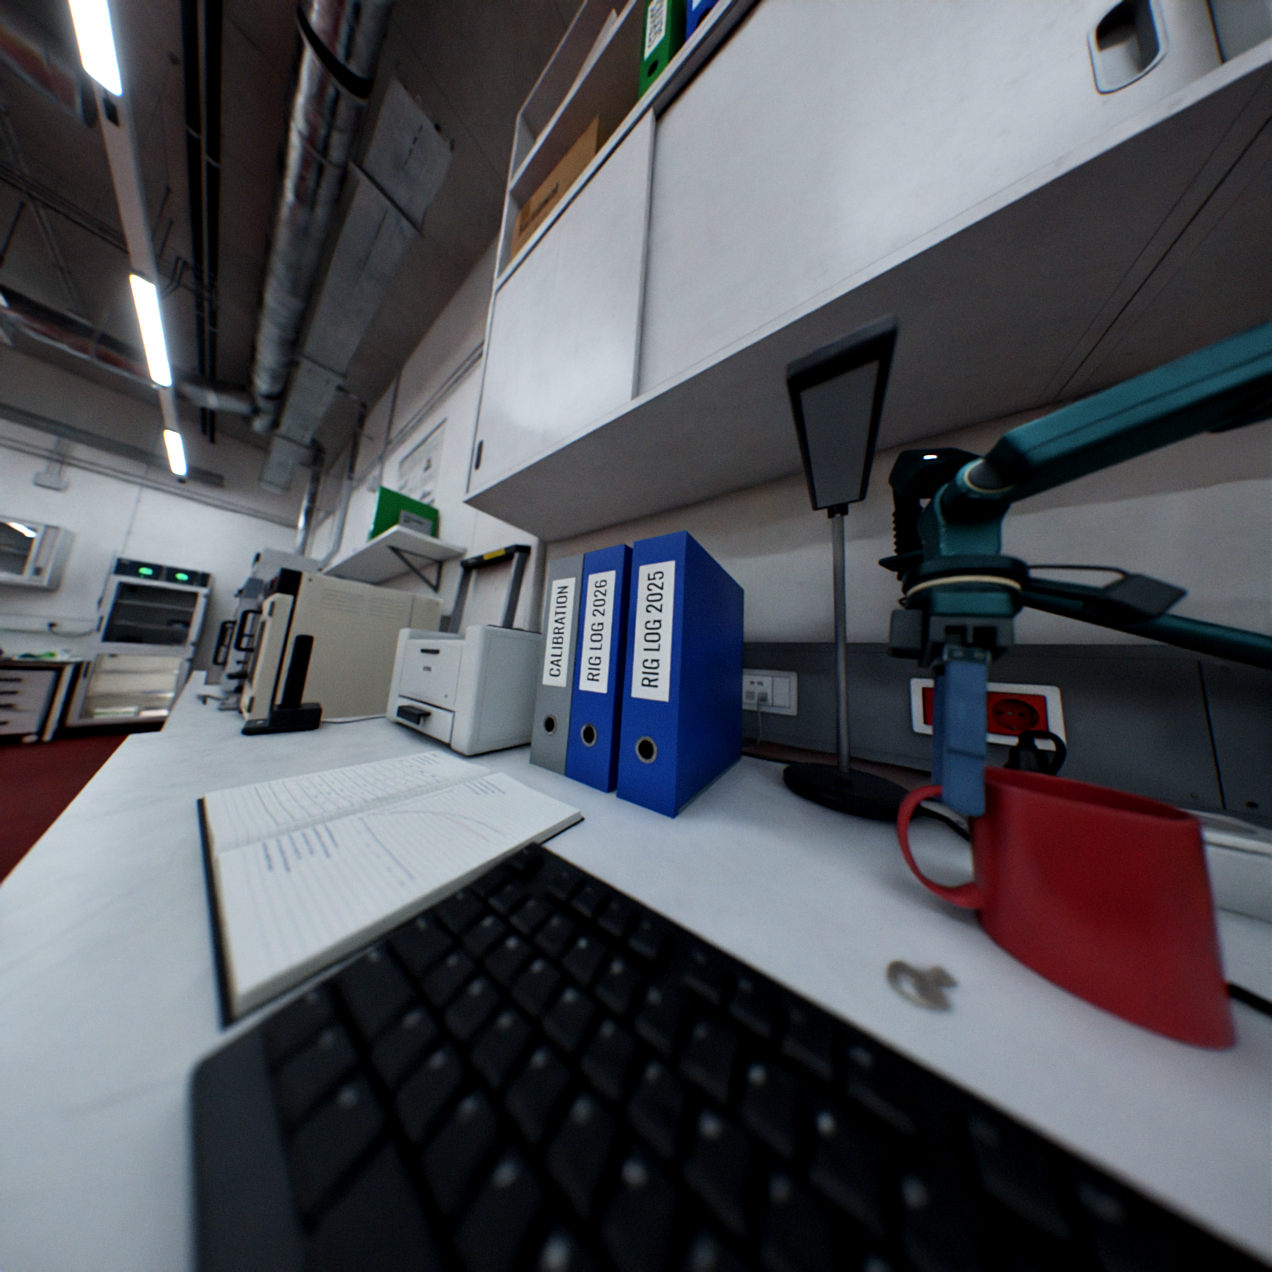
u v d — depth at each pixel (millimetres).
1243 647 252
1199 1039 134
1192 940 139
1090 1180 82
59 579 3130
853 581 575
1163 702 336
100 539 3309
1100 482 424
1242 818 303
